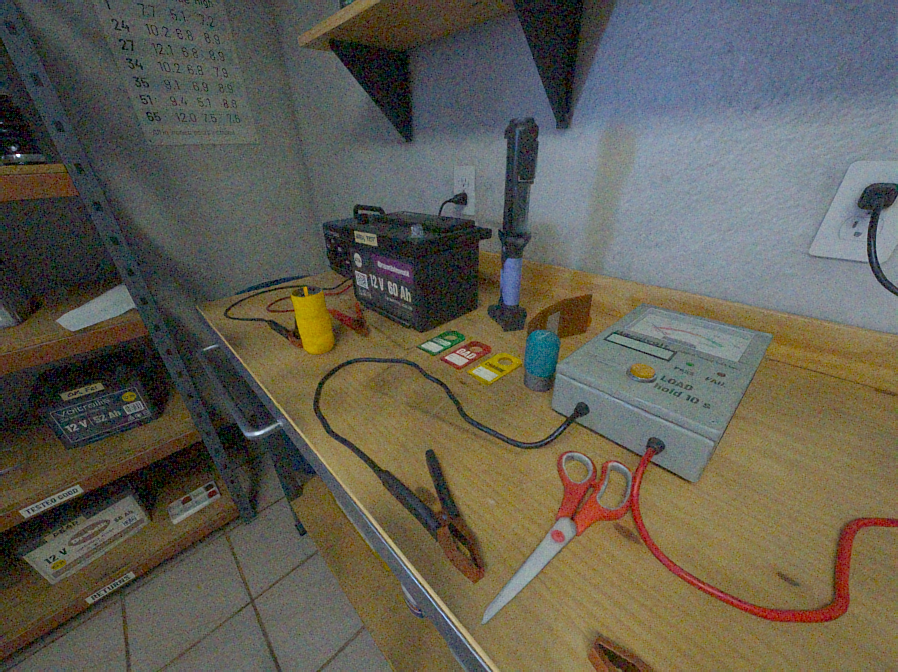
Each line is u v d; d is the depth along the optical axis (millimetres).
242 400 1638
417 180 1009
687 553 290
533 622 252
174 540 1134
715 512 321
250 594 1086
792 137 457
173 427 1049
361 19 656
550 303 771
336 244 945
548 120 679
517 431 424
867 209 427
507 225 585
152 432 1033
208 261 1359
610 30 558
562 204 717
